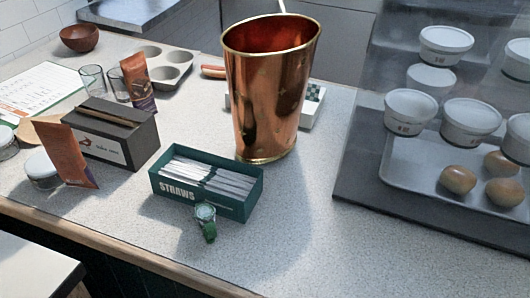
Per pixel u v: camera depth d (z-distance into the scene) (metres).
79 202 0.827
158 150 0.958
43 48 1.341
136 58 0.939
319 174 0.908
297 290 0.685
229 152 0.959
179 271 0.708
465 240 0.779
